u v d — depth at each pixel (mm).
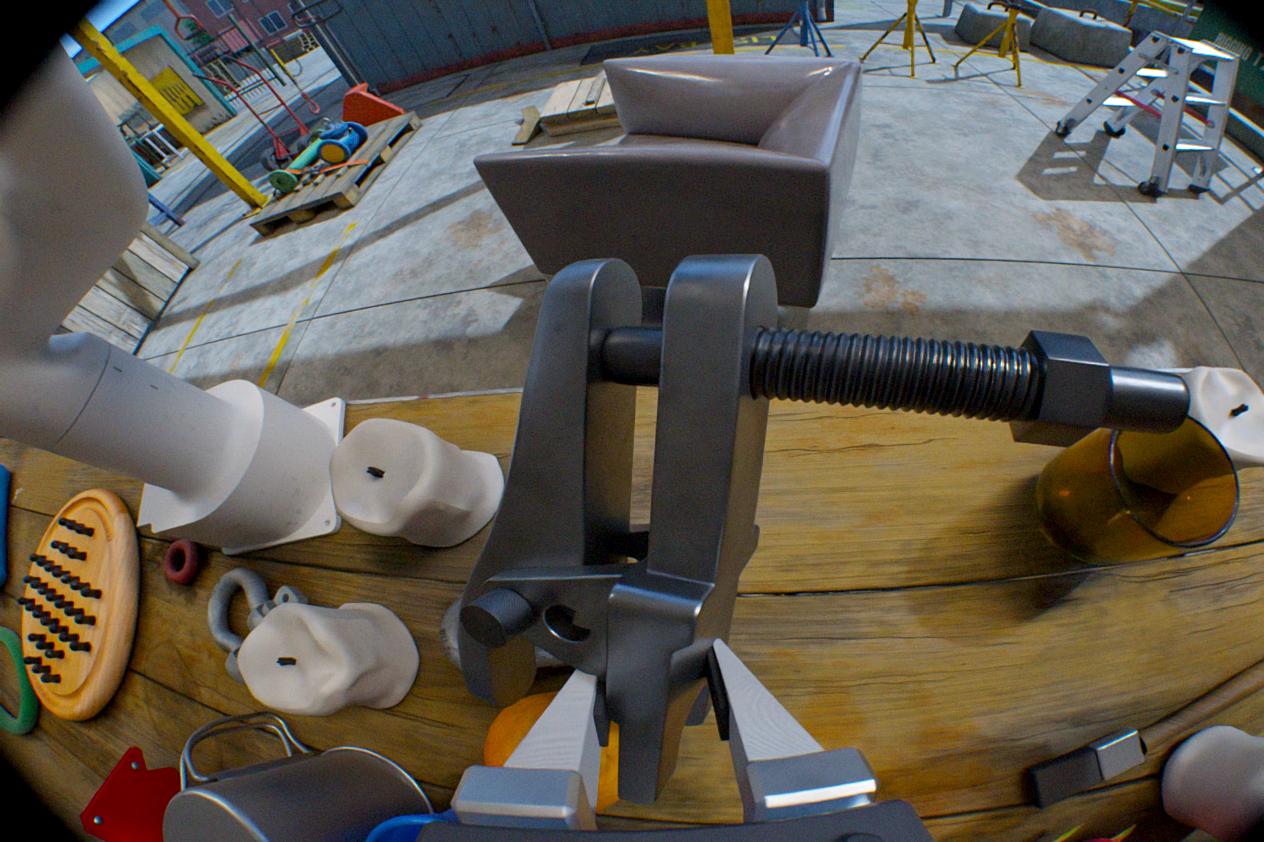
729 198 775
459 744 216
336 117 3464
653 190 806
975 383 74
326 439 308
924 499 242
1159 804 131
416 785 203
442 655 243
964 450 250
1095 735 163
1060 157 1615
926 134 1780
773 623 227
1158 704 160
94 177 96
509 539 115
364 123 2660
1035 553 216
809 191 706
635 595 88
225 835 108
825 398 89
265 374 1700
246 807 121
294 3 2294
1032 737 172
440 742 218
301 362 1683
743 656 221
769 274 94
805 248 840
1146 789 138
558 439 103
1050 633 195
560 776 63
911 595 221
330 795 158
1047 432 72
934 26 2651
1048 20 2110
